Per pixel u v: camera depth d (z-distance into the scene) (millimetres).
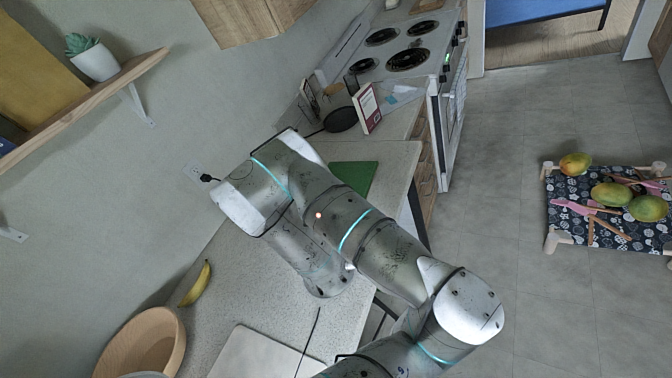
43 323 691
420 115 1301
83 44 625
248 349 721
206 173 1032
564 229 1402
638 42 2061
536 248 1505
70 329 736
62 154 694
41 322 687
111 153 781
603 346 1165
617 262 1338
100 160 761
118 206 806
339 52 1634
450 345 356
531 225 1594
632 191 1395
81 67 638
